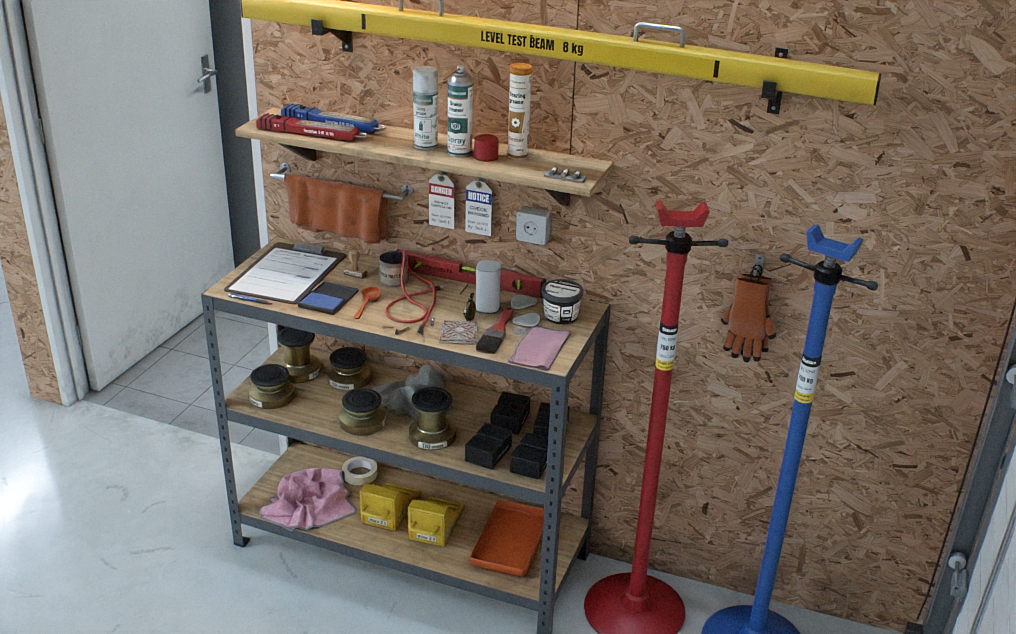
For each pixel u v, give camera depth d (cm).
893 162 254.6
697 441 310.9
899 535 301.2
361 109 299.9
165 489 365.3
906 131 250.2
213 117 443.4
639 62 251.1
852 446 293.7
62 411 402.0
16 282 383.3
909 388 279.8
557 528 293.3
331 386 327.3
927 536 298.1
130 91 393.0
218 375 310.2
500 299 300.2
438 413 297.4
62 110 363.1
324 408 317.3
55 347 391.6
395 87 293.0
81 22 361.9
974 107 242.0
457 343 279.7
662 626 314.7
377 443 303.5
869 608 316.4
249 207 474.8
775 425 299.3
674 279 265.9
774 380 293.0
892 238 263.2
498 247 304.8
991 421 245.5
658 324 297.9
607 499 332.3
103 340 409.2
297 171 317.2
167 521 351.3
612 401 315.0
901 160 253.7
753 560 323.4
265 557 338.5
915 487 292.4
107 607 316.9
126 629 309.8
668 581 334.4
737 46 255.4
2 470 370.4
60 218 378.0
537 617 320.0
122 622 312.1
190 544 342.3
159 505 358.0
